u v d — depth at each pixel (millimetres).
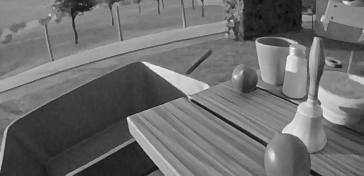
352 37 3696
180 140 346
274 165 208
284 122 354
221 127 366
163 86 1039
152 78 1108
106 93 1110
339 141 278
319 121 269
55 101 972
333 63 560
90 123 1061
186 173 280
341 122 309
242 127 361
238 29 4002
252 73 418
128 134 1033
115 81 1136
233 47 3691
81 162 899
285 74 425
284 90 432
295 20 4859
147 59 3496
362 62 2634
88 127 1055
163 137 358
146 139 358
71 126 1009
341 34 3883
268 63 472
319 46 238
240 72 421
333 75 368
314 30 5136
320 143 273
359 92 308
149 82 1134
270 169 213
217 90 496
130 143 599
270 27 4409
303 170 192
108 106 1113
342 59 2825
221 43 4007
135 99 1184
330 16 472
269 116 378
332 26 4012
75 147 1001
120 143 982
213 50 3606
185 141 343
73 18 9523
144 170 787
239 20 3949
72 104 1017
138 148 664
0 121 2049
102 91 1099
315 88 264
